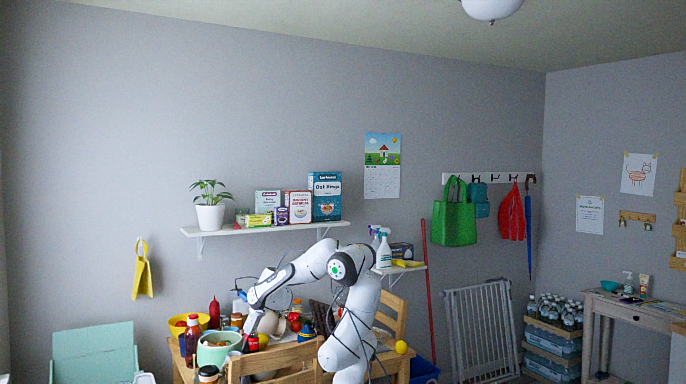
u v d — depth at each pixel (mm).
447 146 3304
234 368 1754
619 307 3010
